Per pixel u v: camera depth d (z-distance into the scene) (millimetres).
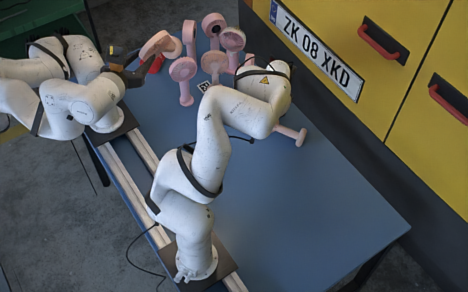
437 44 1234
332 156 1647
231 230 1484
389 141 1596
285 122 1733
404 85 1409
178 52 1412
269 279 1394
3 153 2554
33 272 2175
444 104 1248
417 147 1488
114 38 3079
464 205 1430
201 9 3251
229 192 1562
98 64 1422
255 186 1576
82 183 2449
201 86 1832
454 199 1455
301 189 1570
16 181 2454
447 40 1201
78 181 2456
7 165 2510
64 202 2385
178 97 1799
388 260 2218
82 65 1406
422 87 1350
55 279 2157
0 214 2344
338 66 1640
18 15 2494
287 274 1403
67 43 1451
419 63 1318
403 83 1409
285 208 1529
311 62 1793
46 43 1405
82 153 2557
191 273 1320
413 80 1381
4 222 2319
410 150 1524
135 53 1257
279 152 1656
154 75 1864
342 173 1607
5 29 2431
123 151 1654
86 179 2463
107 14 3216
